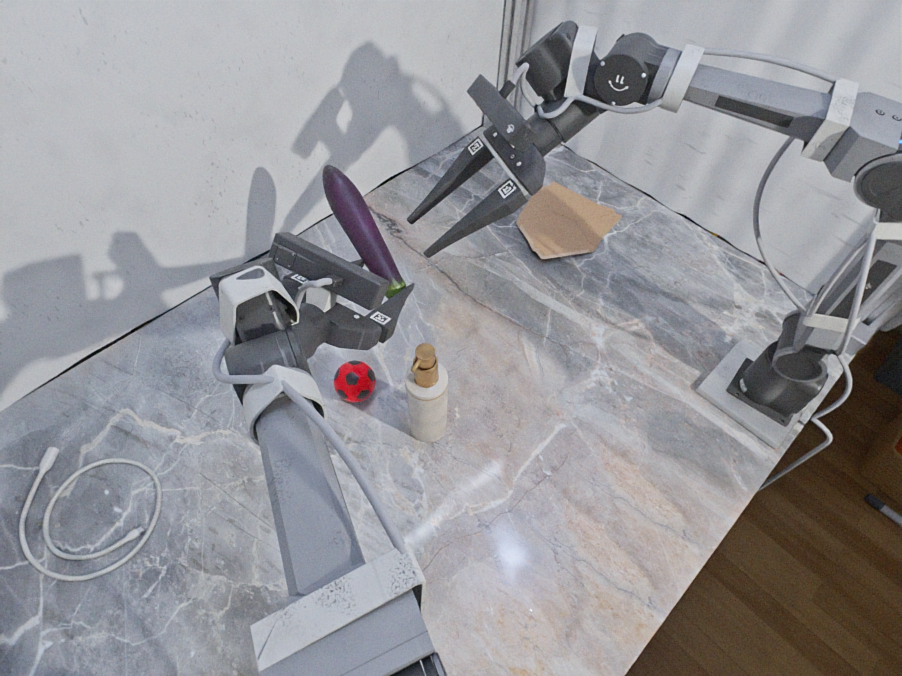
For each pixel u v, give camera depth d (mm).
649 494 750
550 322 915
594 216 1059
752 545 1445
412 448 783
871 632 1332
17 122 607
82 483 748
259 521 722
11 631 645
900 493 1488
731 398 821
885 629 1336
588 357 876
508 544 709
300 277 624
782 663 1292
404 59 947
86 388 831
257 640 267
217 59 719
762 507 1503
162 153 748
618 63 554
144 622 652
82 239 742
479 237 1026
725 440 797
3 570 683
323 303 554
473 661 634
